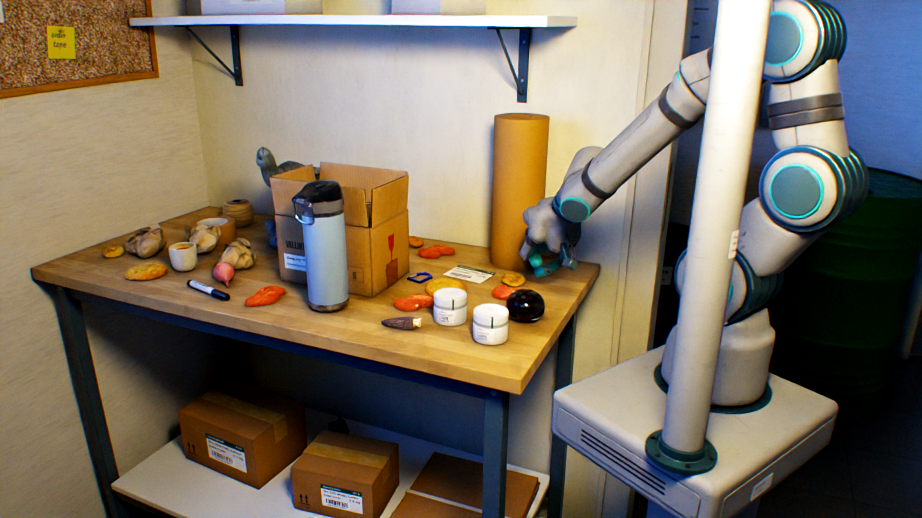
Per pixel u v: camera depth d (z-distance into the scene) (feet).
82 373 5.320
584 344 5.522
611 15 4.627
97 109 5.403
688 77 2.927
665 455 2.717
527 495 5.475
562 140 5.049
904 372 9.268
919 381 9.017
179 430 6.830
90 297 4.991
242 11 5.046
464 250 5.456
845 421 8.132
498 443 3.809
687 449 2.670
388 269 4.636
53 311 5.294
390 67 5.444
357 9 5.401
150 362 6.345
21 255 4.960
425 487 5.558
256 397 6.118
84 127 5.316
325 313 4.262
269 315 4.229
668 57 4.517
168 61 6.011
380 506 5.367
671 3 4.402
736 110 2.203
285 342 4.288
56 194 5.172
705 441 2.742
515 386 3.519
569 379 5.392
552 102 4.989
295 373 7.022
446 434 6.441
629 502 5.865
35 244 5.061
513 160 4.733
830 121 2.551
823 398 3.171
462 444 6.398
